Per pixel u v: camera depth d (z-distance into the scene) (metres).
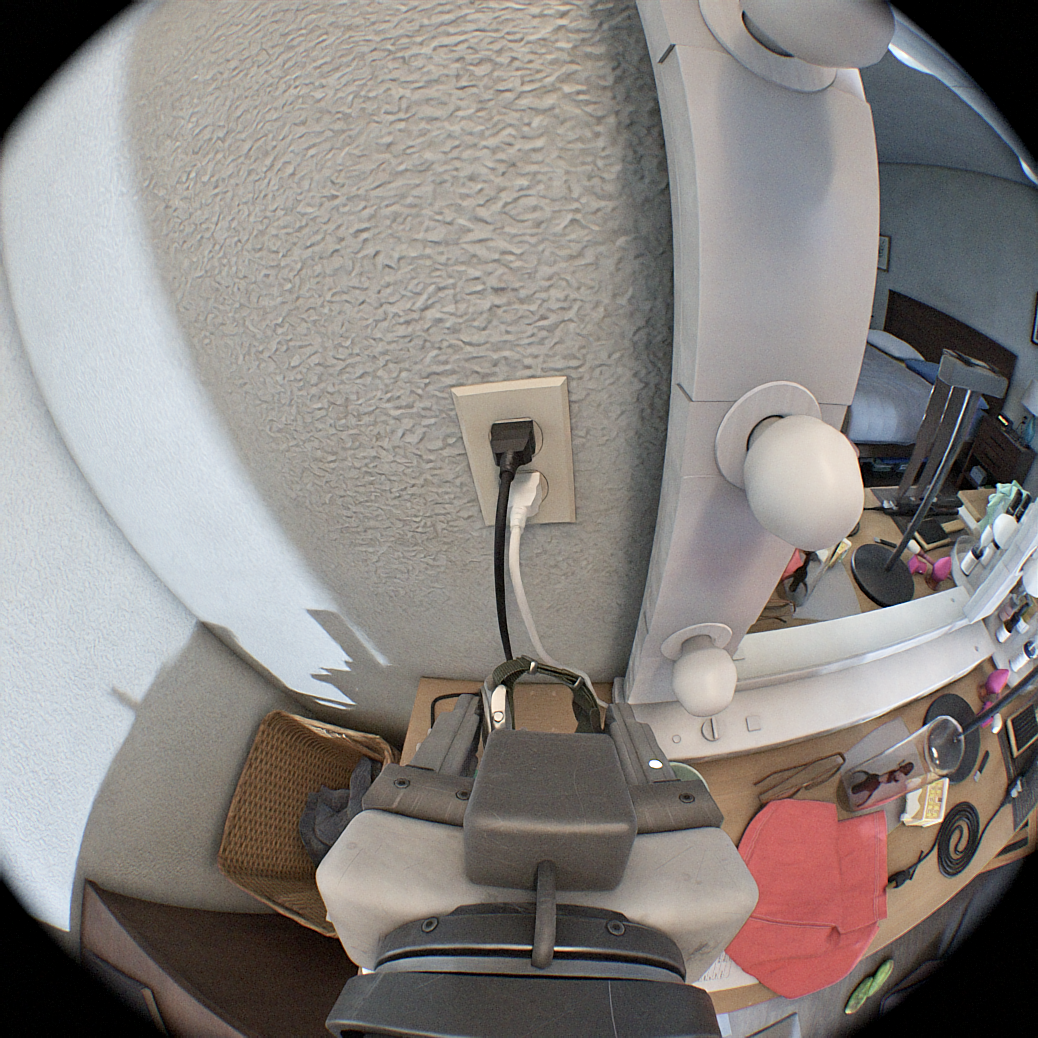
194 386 0.225
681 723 0.359
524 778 0.062
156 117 0.072
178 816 0.350
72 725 0.221
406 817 0.068
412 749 0.422
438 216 0.152
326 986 0.203
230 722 0.568
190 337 0.197
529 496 0.230
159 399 0.233
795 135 0.062
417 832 0.062
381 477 0.270
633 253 0.156
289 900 0.372
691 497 0.177
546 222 0.151
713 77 0.056
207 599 0.475
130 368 0.211
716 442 0.155
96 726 0.267
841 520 0.099
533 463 0.242
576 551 0.300
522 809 0.052
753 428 0.148
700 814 0.066
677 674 0.244
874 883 0.126
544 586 0.334
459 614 0.381
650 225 0.145
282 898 0.367
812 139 0.060
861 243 0.081
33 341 0.169
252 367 0.214
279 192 0.137
